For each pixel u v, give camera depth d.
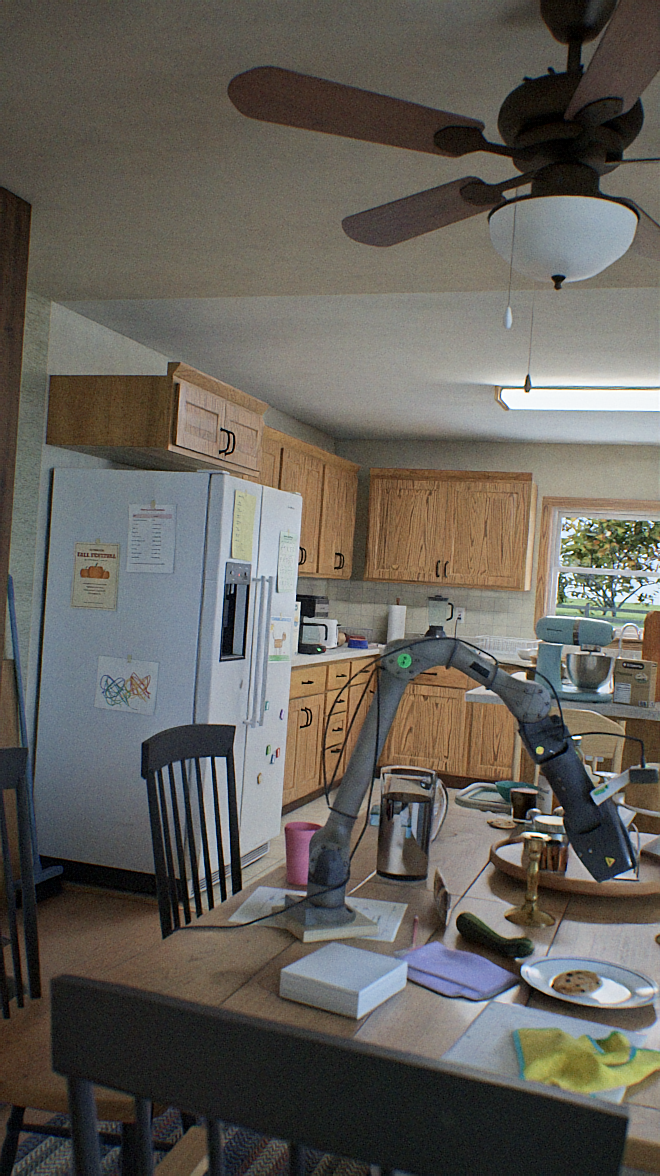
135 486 4.372
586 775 1.755
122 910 4.161
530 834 1.909
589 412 6.218
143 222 3.372
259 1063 0.798
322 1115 0.779
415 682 7.209
